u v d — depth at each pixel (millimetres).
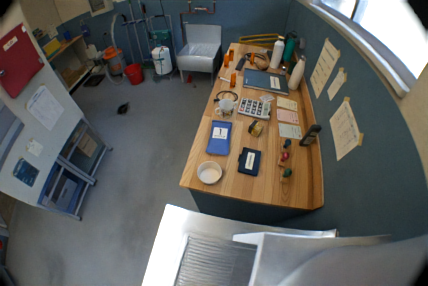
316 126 614
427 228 86
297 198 616
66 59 2216
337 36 500
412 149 174
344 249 150
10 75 379
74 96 2314
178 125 1843
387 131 266
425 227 92
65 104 935
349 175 419
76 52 2368
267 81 977
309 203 600
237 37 1861
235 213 957
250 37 1813
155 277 409
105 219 1290
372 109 332
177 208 536
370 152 332
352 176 402
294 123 823
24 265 802
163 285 396
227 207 840
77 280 918
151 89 2210
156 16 1628
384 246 85
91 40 2139
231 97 924
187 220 515
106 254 1115
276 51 980
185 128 1818
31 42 431
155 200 1406
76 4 1425
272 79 992
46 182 900
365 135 363
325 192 547
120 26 1905
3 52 271
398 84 199
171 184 1487
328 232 426
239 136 781
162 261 440
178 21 1795
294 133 786
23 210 1203
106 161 1615
